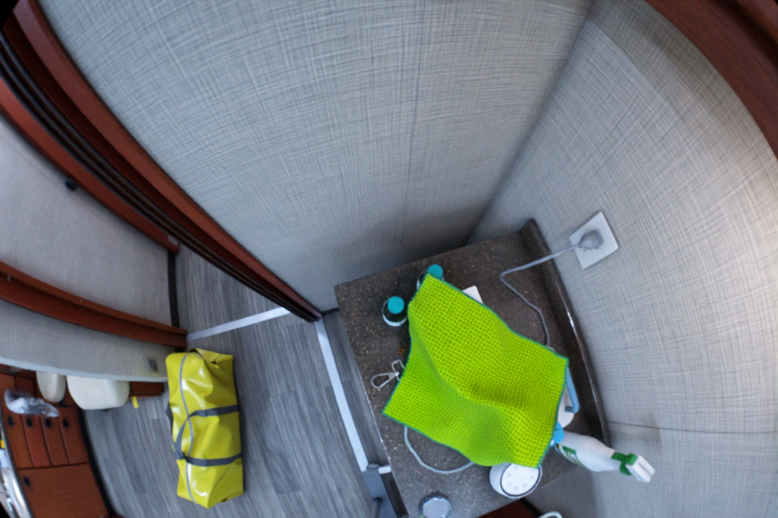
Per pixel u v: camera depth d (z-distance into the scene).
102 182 0.265
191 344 1.424
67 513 0.473
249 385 1.375
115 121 0.220
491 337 0.505
